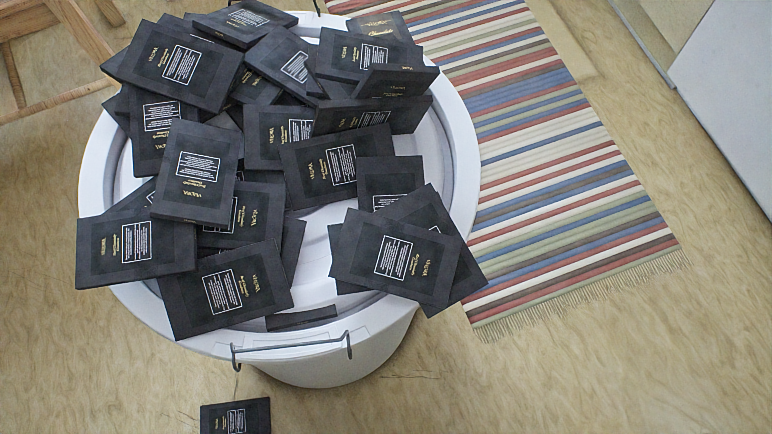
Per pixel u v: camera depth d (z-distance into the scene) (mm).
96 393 1162
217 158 673
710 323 1227
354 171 703
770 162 1162
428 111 787
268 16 809
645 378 1180
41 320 1222
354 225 653
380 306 669
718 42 1185
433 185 725
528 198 1337
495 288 1249
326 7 1573
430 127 760
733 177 1369
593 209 1327
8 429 1134
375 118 692
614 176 1362
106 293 1246
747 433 1139
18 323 1219
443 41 1521
